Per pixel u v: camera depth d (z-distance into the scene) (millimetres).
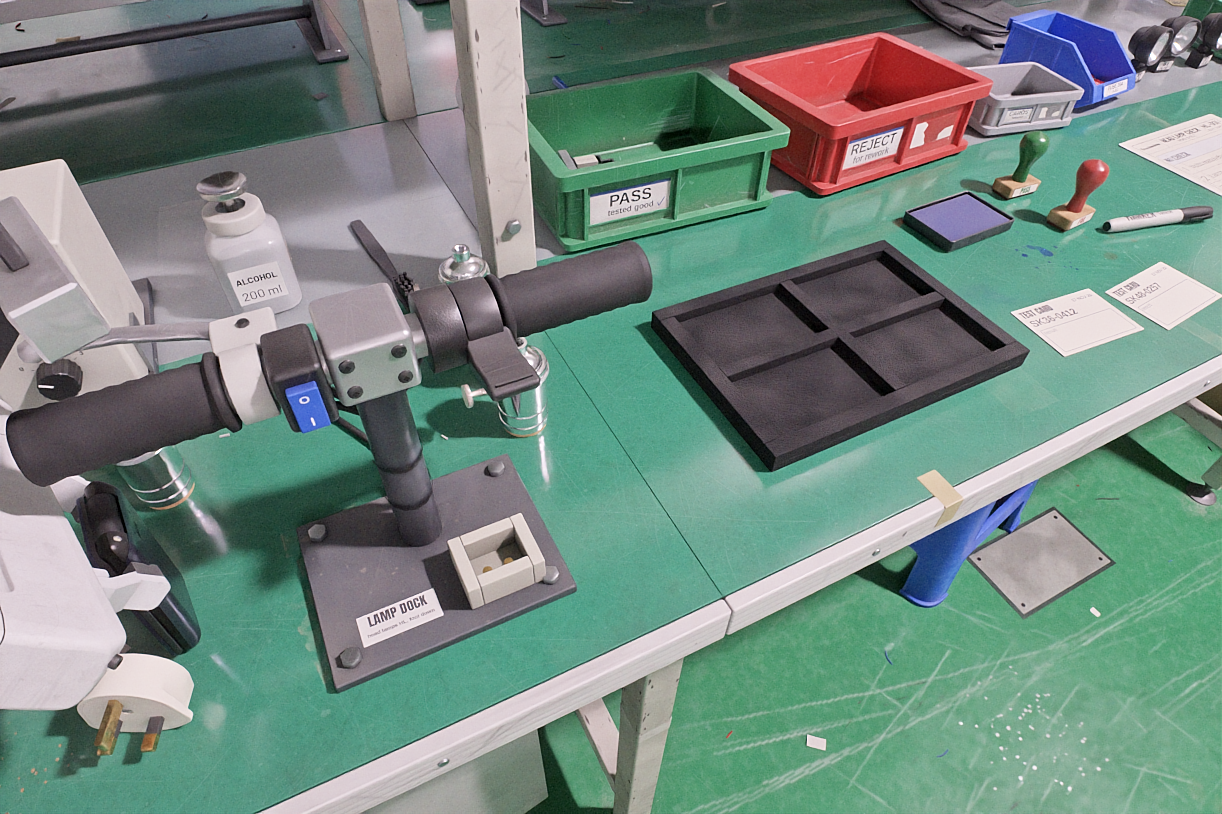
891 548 502
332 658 408
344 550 458
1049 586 1355
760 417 530
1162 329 637
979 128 891
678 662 620
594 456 526
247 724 389
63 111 912
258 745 381
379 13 812
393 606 431
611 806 1085
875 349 600
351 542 462
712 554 470
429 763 385
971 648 1269
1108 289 677
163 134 868
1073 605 1329
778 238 726
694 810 1083
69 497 377
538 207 737
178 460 477
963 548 1223
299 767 374
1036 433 547
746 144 693
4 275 258
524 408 512
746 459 526
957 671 1239
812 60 870
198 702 396
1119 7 1276
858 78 929
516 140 557
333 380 326
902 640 1279
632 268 370
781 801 1093
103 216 741
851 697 1207
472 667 414
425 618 426
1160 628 1297
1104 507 1487
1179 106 977
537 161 674
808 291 653
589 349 606
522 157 569
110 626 286
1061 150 874
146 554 366
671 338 596
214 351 323
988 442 540
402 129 883
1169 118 948
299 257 693
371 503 483
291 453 523
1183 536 1438
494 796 896
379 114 909
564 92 763
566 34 1112
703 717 1181
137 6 1194
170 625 391
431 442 532
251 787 366
